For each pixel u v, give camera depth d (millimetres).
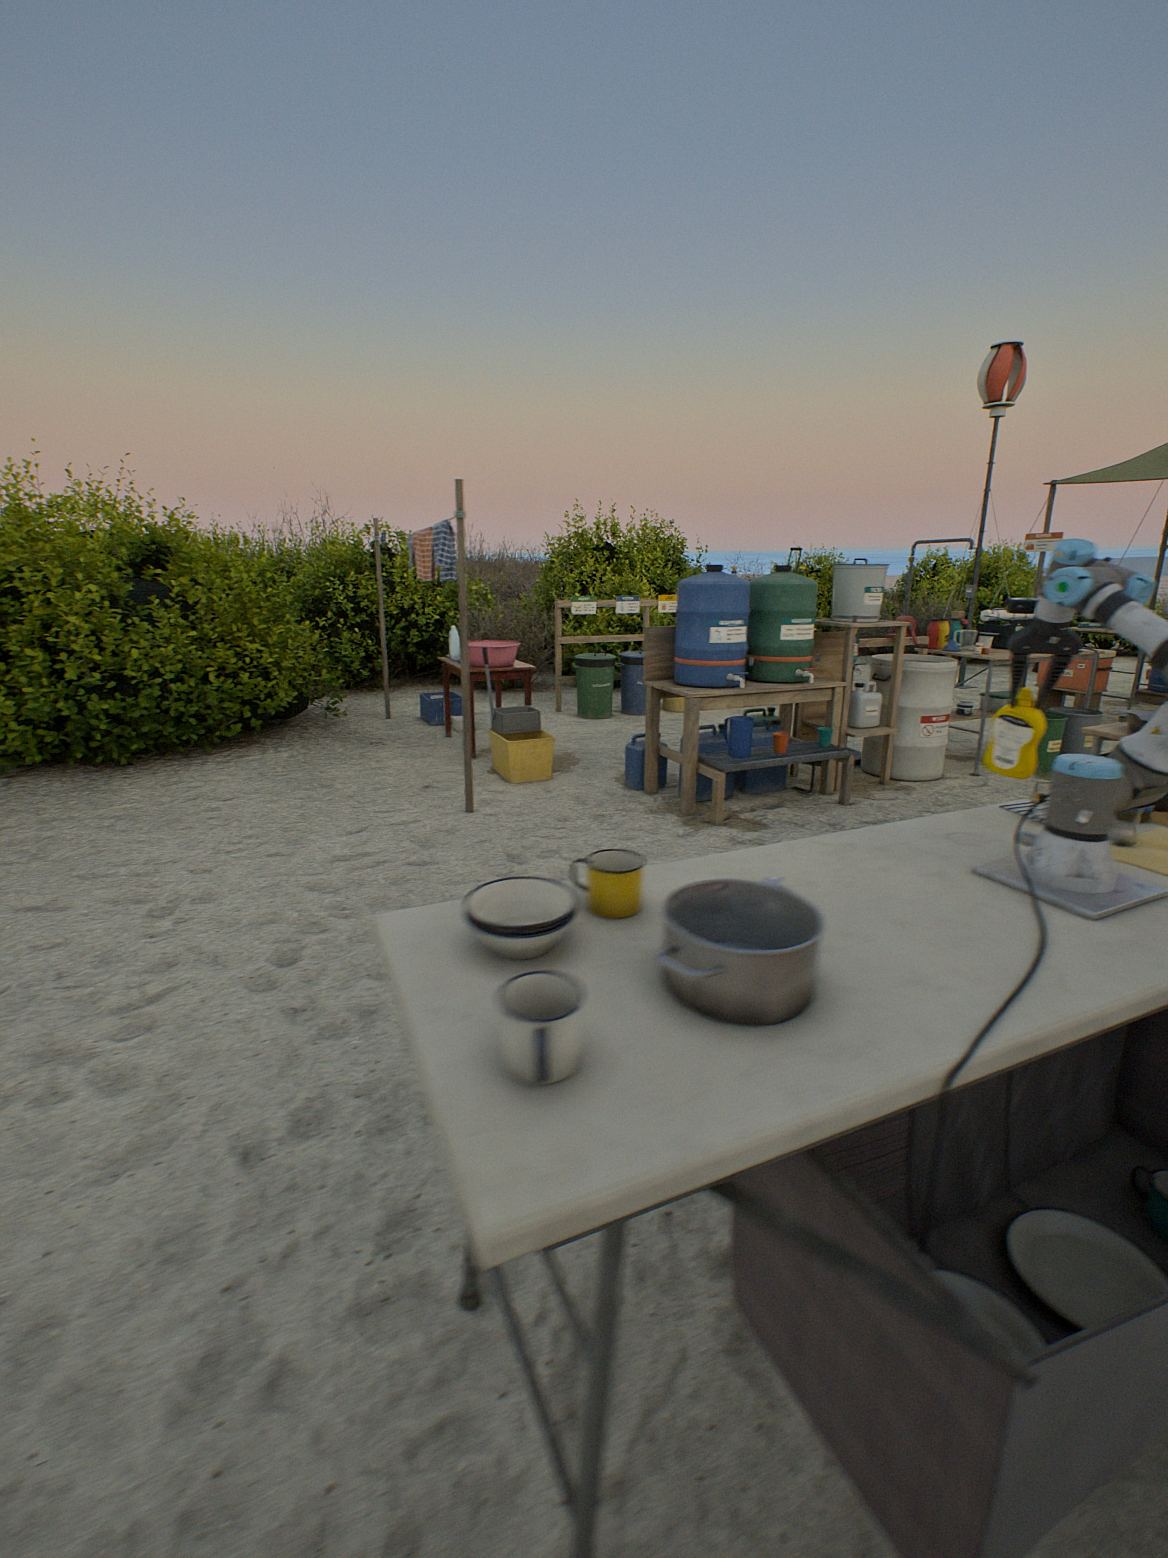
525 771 4318
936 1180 1198
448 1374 1134
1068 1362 659
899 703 4306
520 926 907
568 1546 934
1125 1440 810
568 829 3546
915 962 954
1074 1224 1188
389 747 5191
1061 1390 668
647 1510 970
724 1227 1391
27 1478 1002
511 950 934
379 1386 1117
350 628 7892
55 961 2328
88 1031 1974
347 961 2335
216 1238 1363
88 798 3997
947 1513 715
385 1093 1744
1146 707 6891
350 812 3783
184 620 5308
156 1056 1874
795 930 933
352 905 2728
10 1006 2086
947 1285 679
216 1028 1990
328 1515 964
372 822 3633
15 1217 1406
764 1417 1078
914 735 4313
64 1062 1850
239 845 3321
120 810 3799
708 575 3677
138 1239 1360
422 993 879
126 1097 1727
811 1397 911
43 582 4562
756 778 4093
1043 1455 688
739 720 3607
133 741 4517
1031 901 1133
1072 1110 1340
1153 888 1154
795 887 1180
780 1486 996
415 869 3061
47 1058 1864
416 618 7509
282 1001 2116
